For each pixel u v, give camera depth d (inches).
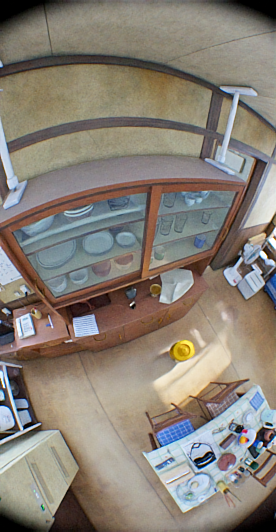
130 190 21.60
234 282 98.94
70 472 20.98
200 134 27.13
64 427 42.35
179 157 30.61
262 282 87.36
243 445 21.20
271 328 79.55
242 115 22.53
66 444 35.72
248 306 90.26
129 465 32.00
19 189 17.68
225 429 28.10
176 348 64.47
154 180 20.55
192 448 23.98
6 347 43.81
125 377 65.06
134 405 55.90
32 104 10.75
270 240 79.48
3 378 38.74
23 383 52.45
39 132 15.59
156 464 21.31
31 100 10.07
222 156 27.23
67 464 23.92
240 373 63.99
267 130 27.09
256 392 35.40
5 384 37.32
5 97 7.26
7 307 45.28
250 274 90.64
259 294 96.01
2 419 22.95
